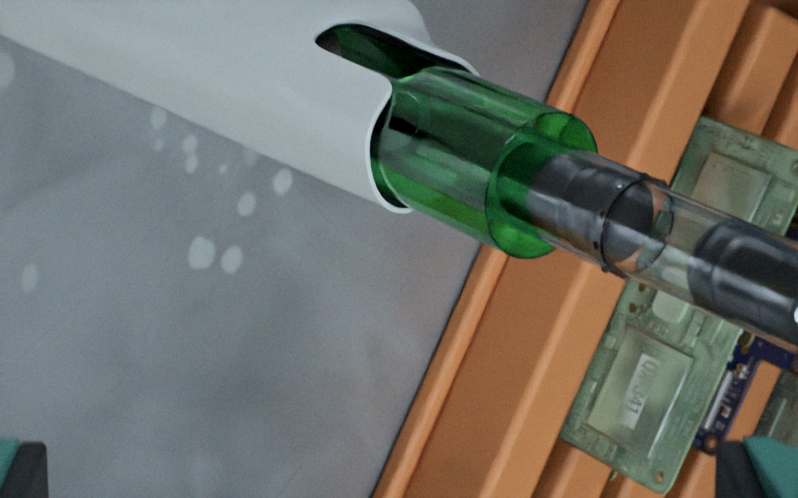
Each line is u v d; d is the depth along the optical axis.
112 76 0.321
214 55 0.297
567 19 0.505
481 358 0.504
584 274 0.491
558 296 0.493
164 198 0.449
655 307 0.495
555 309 0.493
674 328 0.492
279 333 0.480
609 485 0.527
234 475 0.485
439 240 0.501
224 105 0.298
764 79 0.507
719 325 0.483
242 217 0.463
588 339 0.498
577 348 0.496
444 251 0.503
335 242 0.482
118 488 0.465
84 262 0.441
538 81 0.505
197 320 0.464
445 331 0.510
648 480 0.486
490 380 0.500
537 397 0.493
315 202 0.474
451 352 0.507
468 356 0.507
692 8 0.488
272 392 0.484
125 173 0.441
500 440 0.494
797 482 0.150
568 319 0.492
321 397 0.494
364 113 0.275
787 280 0.231
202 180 0.453
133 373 0.458
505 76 0.498
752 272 0.235
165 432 0.468
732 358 0.535
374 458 0.510
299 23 0.291
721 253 0.238
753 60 0.503
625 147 0.491
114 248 0.445
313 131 0.282
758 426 0.551
